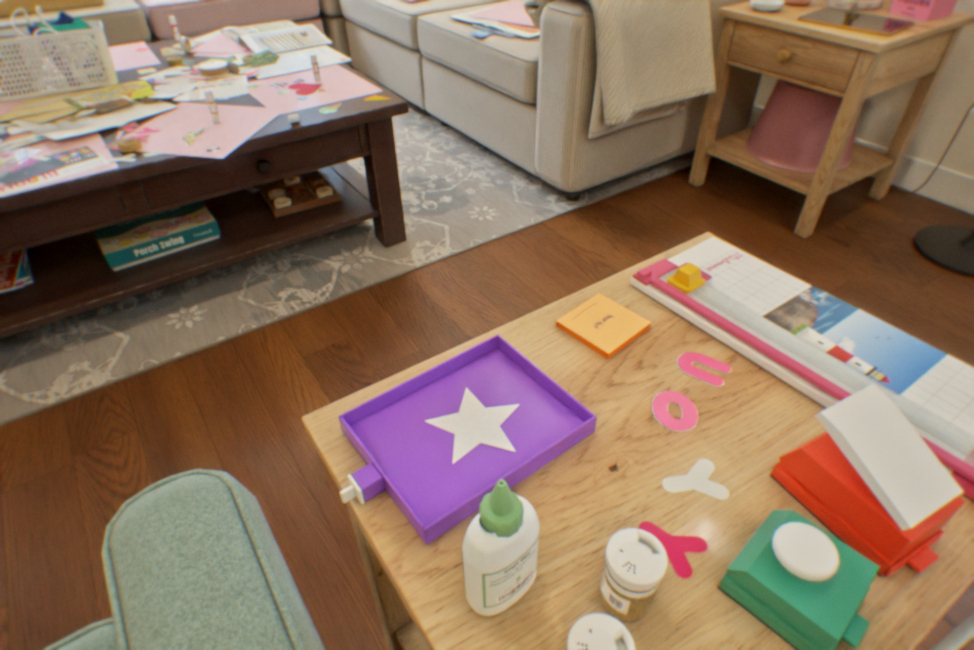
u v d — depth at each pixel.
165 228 1.578
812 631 0.392
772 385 0.603
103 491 1.172
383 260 1.780
